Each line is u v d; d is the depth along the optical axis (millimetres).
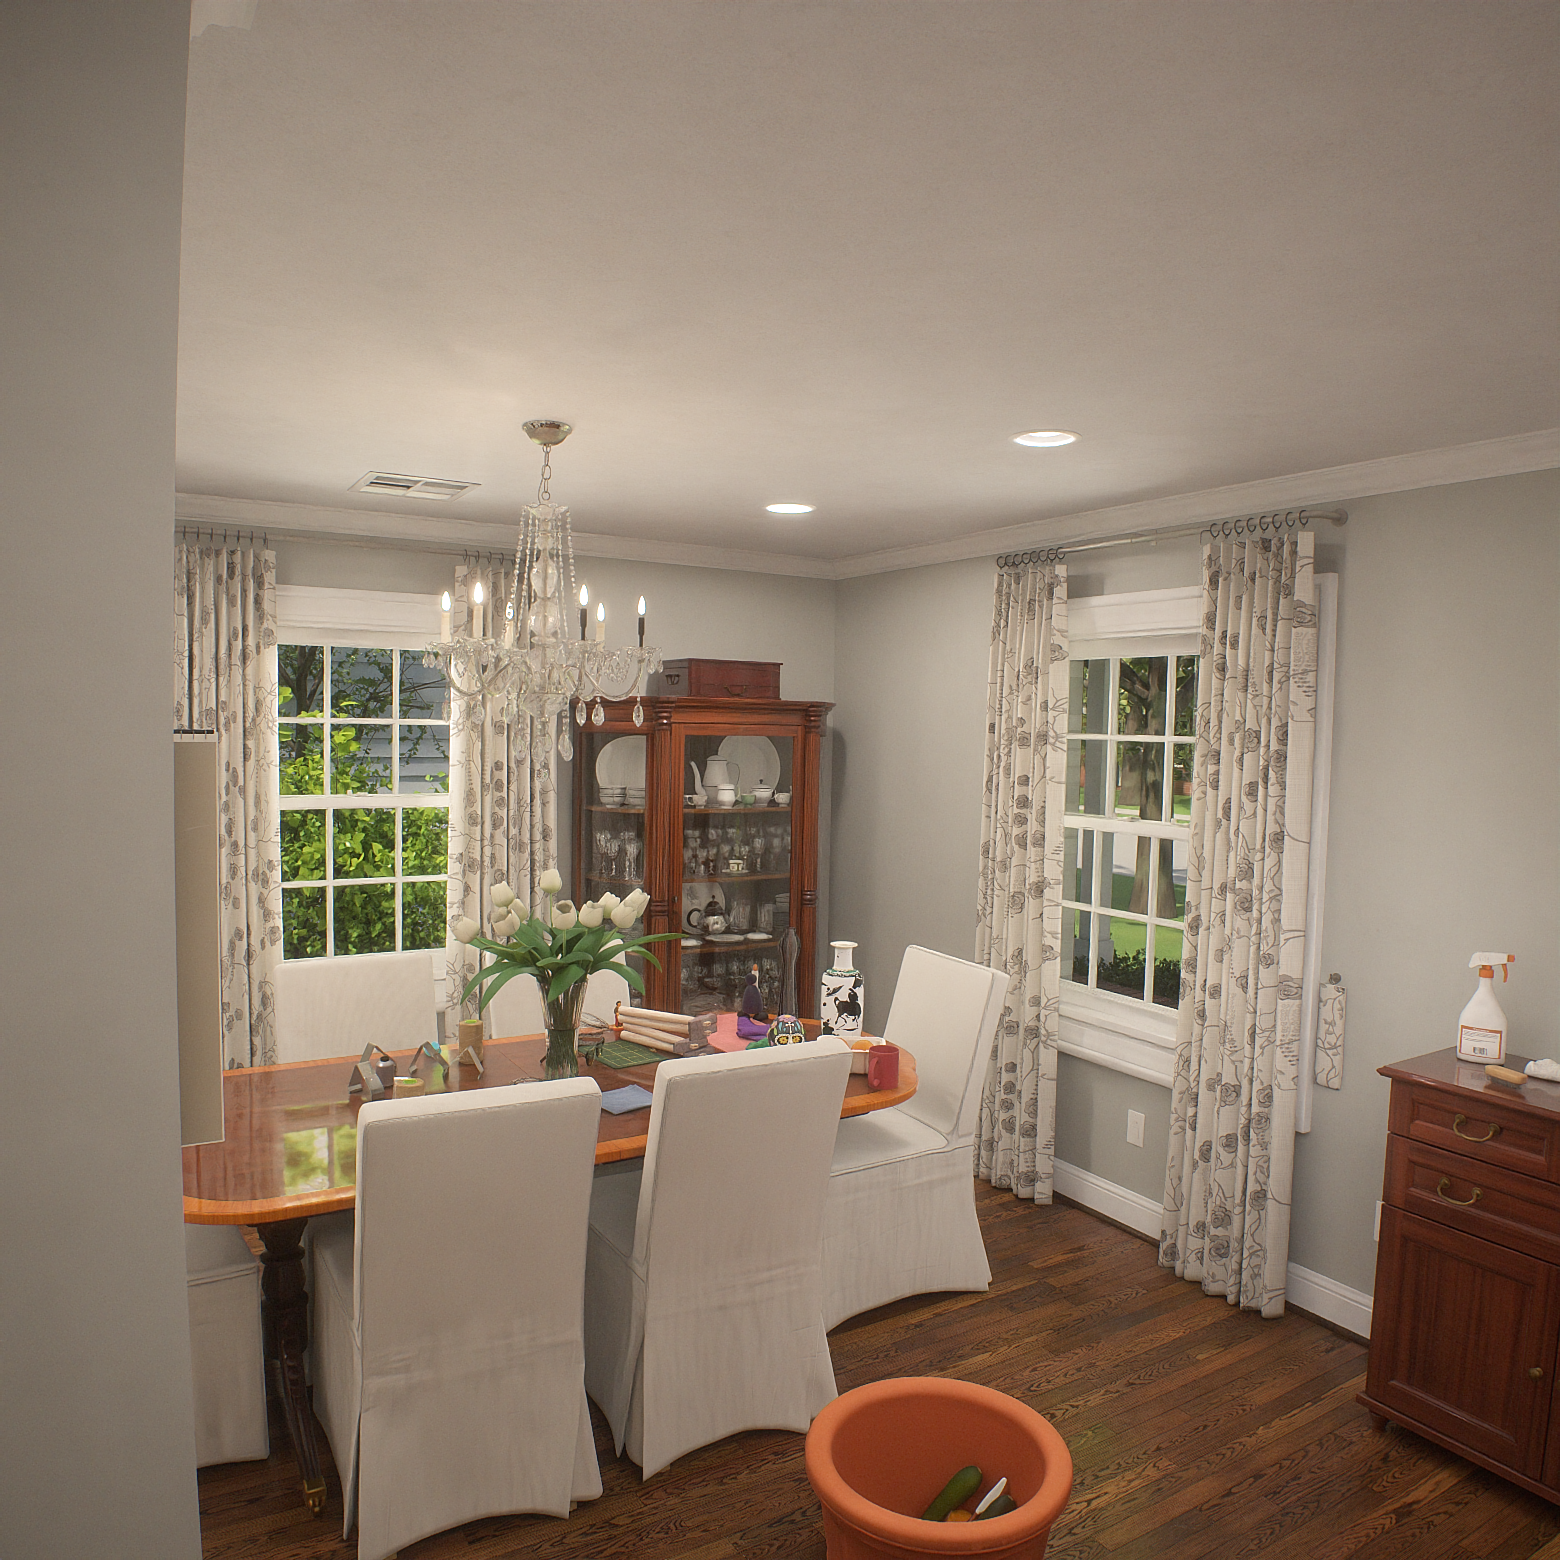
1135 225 1670
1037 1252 3717
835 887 5415
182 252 1815
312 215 1683
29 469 948
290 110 1376
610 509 4116
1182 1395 2891
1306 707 3195
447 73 1297
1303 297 1921
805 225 1709
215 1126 1179
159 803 1018
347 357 2378
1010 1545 1914
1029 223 1679
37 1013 974
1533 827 2775
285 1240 2598
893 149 1468
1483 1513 2399
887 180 1556
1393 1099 2661
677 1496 2476
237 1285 2482
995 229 1704
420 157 1503
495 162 1519
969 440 3004
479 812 4402
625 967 2890
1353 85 1264
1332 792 3250
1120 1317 3295
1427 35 1157
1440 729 2977
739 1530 2370
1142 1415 2804
